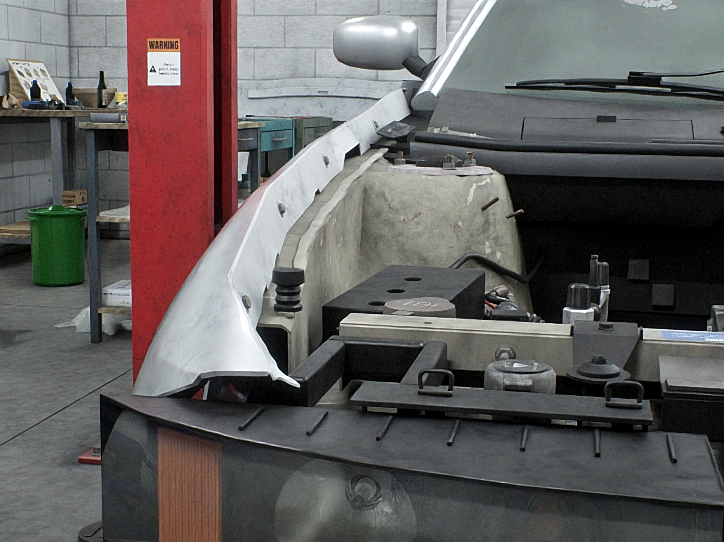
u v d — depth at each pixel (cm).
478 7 234.7
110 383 379.1
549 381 83.4
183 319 89.2
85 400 357.5
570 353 94.1
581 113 193.7
